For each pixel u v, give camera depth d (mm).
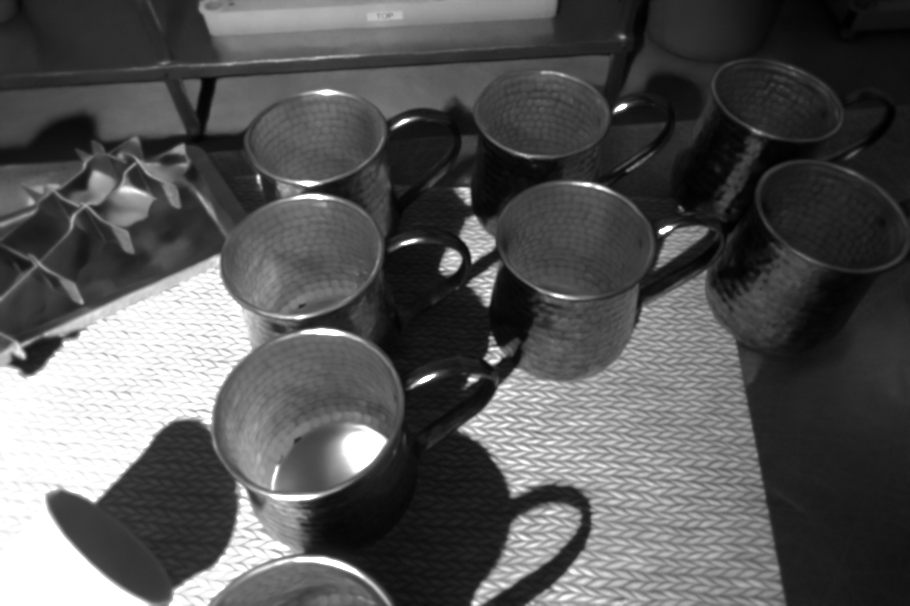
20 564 307
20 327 441
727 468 410
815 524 394
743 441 420
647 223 394
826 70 2100
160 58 1674
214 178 514
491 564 376
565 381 434
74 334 463
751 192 477
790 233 481
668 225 389
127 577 367
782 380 450
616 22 1808
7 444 417
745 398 437
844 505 401
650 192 550
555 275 486
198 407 432
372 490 330
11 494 398
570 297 363
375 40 1756
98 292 482
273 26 1757
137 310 475
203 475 406
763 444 423
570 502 397
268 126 458
